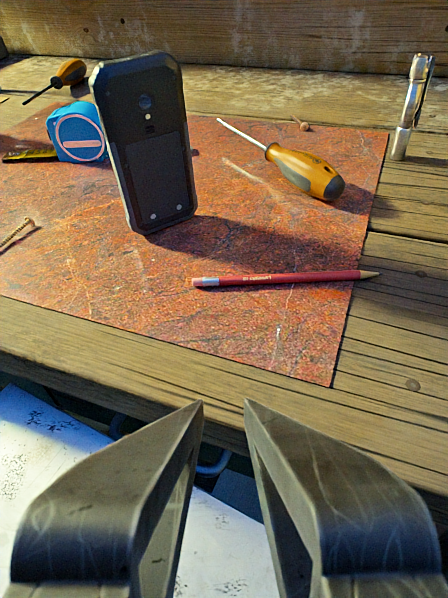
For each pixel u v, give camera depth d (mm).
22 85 658
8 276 316
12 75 700
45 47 766
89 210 377
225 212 362
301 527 73
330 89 566
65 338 269
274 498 108
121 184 303
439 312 266
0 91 643
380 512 65
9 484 287
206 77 634
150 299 289
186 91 594
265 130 480
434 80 569
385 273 296
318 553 64
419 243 318
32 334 273
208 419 224
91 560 62
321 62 616
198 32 649
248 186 391
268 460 101
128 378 243
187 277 303
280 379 237
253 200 373
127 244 336
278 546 97
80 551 62
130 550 62
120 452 90
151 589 89
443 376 232
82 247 337
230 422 220
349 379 234
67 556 62
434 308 269
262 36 620
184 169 320
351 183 384
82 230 354
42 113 560
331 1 559
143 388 238
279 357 247
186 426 109
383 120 484
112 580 62
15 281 311
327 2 562
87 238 345
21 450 304
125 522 64
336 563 63
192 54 676
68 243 342
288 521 102
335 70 616
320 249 317
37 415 324
